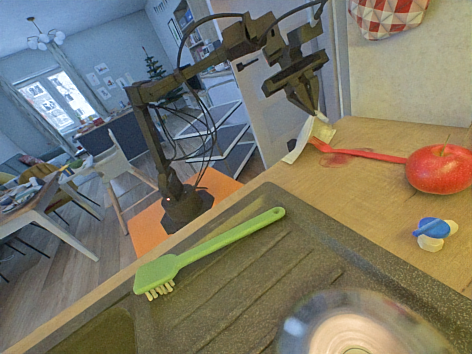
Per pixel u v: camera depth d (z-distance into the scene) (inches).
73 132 220.99
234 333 9.71
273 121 71.63
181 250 14.63
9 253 107.30
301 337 6.00
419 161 10.90
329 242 11.45
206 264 13.26
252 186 18.20
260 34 16.53
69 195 90.86
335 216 12.70
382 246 10.33
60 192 97.60
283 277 10.96
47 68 194.61
